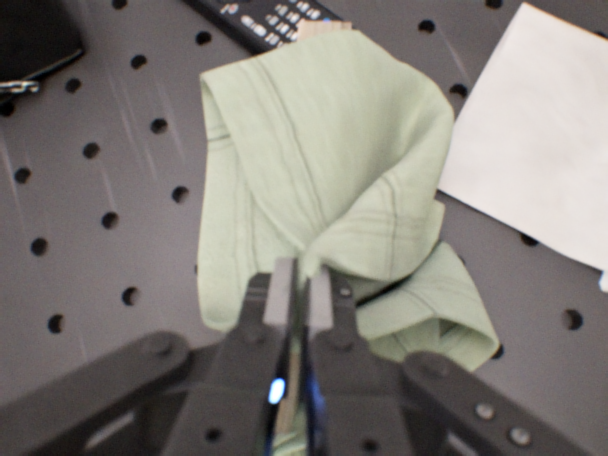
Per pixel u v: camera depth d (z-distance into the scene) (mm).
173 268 292
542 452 72
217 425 66
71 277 296
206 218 194
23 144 319
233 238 186
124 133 316
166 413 87
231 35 319
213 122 209
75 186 309
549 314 271
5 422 70
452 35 314
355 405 72
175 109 317
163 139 313
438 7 320
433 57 312
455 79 307
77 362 284
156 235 298
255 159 176
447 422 80
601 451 253
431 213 274
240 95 184
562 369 264
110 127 317
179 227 298
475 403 81
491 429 76
